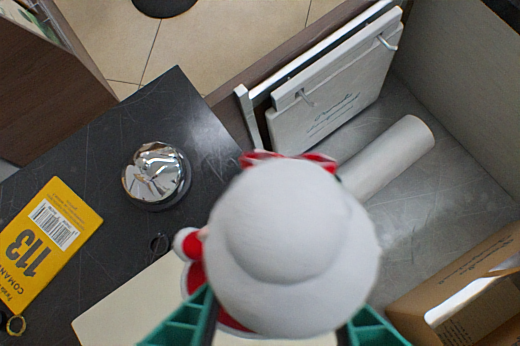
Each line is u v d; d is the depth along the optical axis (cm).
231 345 41.7
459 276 55.9
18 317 45.1
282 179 6.5
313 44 56.1
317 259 6.4
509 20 51.3
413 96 81.6
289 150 73.2
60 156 50.2
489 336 67.1
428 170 77.1
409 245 73.6
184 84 51.2
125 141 49.8
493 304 69.4
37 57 107.9
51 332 44.3
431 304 50.5
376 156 70.8
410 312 53.8
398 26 59.1
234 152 47.9
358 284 8.4
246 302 8.3
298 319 8.2
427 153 78.0
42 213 47.9
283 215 6.3
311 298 8.0
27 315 45.1
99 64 163.7
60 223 47.3
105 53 164.9
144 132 49.9
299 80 53.9
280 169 6.8
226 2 165.6
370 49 58.8
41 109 123.4
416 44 71.1
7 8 110.7
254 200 6.5
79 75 121.6
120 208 47.4
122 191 48.0
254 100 55.6
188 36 163.0
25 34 100.6
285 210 6.3
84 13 171.7
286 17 160.6
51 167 49.9
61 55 112.0
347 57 56.3
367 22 57.3
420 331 53.3
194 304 11.4
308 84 55.7
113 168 49.0
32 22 121.1
